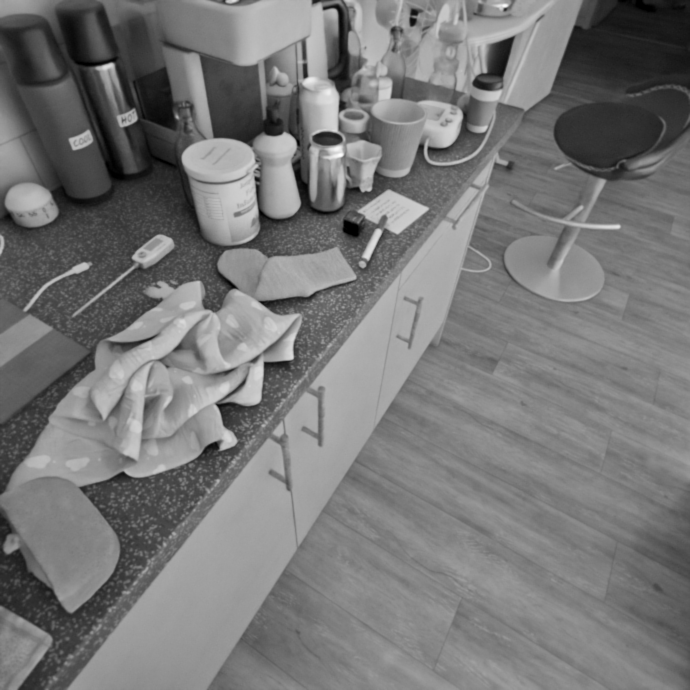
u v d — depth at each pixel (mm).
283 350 598
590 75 3693
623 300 2056
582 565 1342
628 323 1968
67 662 402
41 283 691
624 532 1407
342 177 786
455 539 1374
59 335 624
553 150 2893
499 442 1584
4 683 387
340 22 1004
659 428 1645
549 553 1359
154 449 529
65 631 416
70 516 432
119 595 436
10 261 718
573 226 1830
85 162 764
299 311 676
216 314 615
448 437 1588
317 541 1354
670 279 2160
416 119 887
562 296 2037
